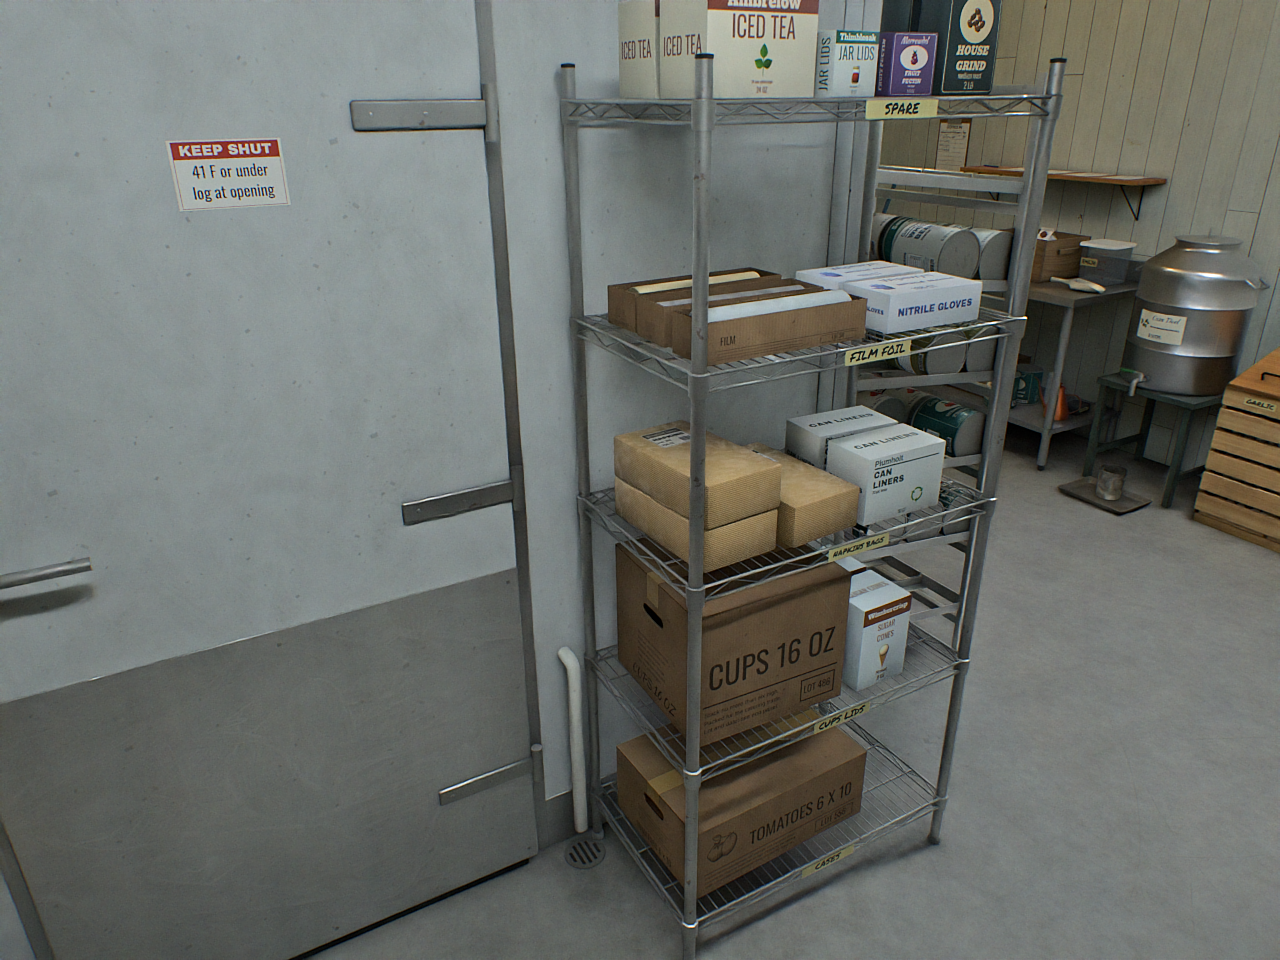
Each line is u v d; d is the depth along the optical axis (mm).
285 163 1395
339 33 1371
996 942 1967
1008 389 1755
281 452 1546
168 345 1402
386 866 1966
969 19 1436
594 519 1841
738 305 1459
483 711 1951
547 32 1549
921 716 2680
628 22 1388
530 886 2117
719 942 1973
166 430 1443
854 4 1834
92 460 1405
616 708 2184
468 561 1805
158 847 1683
